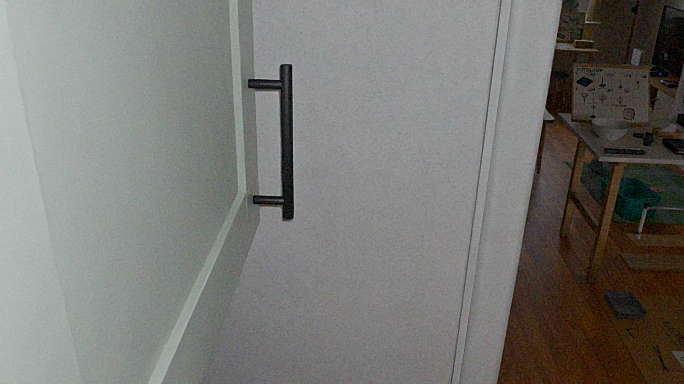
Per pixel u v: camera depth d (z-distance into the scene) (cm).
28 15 21.4
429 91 63.8
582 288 318.3
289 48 62.6
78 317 26.4
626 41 653.0
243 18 55.7
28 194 20.5
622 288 318.9
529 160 66.6
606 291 309.0
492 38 61.2
